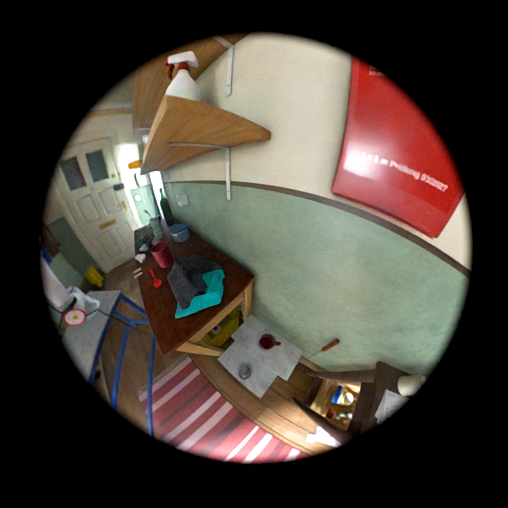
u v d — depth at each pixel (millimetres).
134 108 176
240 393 508
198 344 344
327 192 179
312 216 221
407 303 128
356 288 214
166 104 51
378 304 183
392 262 140
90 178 595
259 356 462
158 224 735
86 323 226
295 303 394
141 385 360
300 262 297
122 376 338
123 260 1415
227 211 400
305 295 341
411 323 122
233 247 489
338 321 291
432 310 81
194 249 552
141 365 491
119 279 1157
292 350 485
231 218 403
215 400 438
